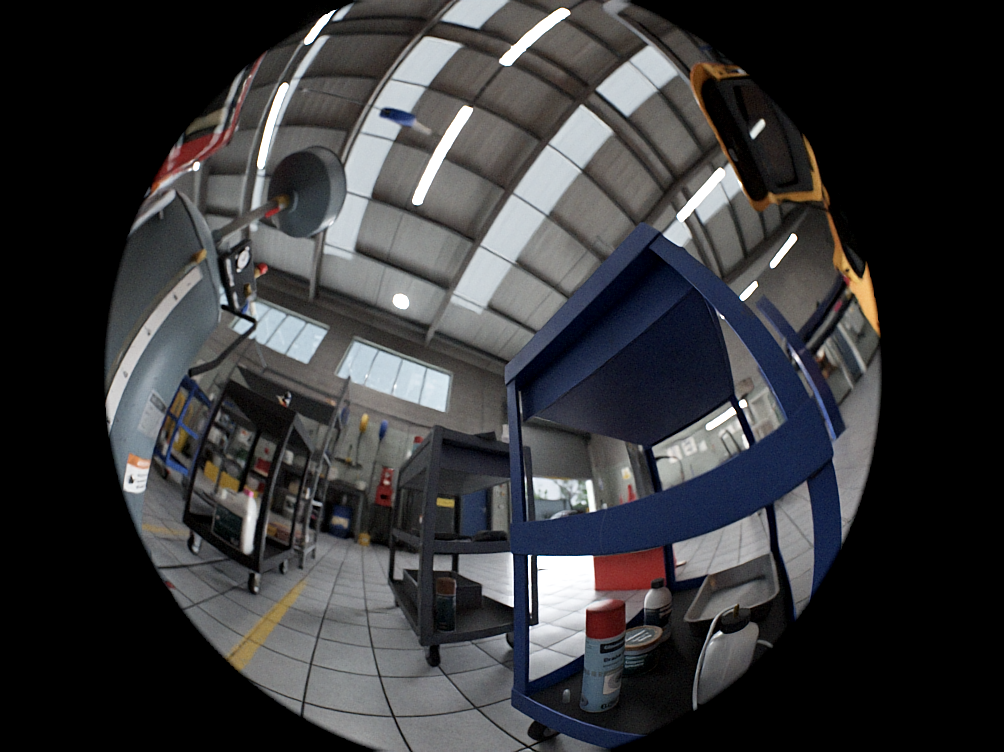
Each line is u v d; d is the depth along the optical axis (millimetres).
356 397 4423
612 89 1625
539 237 4719
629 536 163
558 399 412
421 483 998
